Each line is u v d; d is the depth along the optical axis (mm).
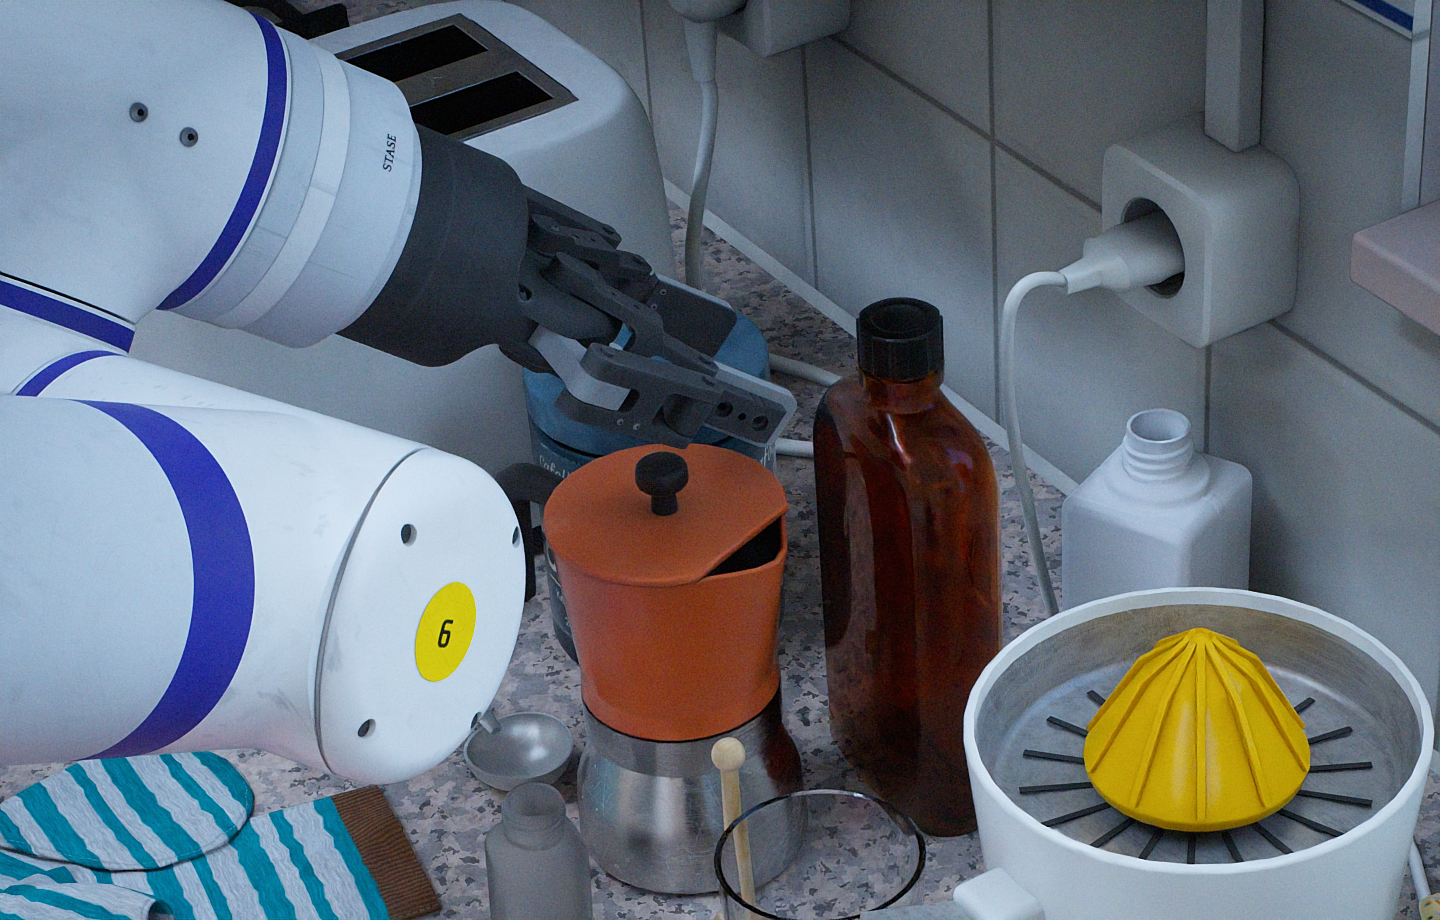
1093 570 1394
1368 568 1376
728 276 1707
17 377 1032
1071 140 1436
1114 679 1187
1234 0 1279
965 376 1591
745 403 1209
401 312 1140
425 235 1127
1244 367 1394
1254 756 1105
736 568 1337
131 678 901
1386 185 1267
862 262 1632
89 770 1417
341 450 990
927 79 1515
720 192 1728
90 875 1373
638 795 1330
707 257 1722
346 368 1423
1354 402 1339
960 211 1536
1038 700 1177
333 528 964
